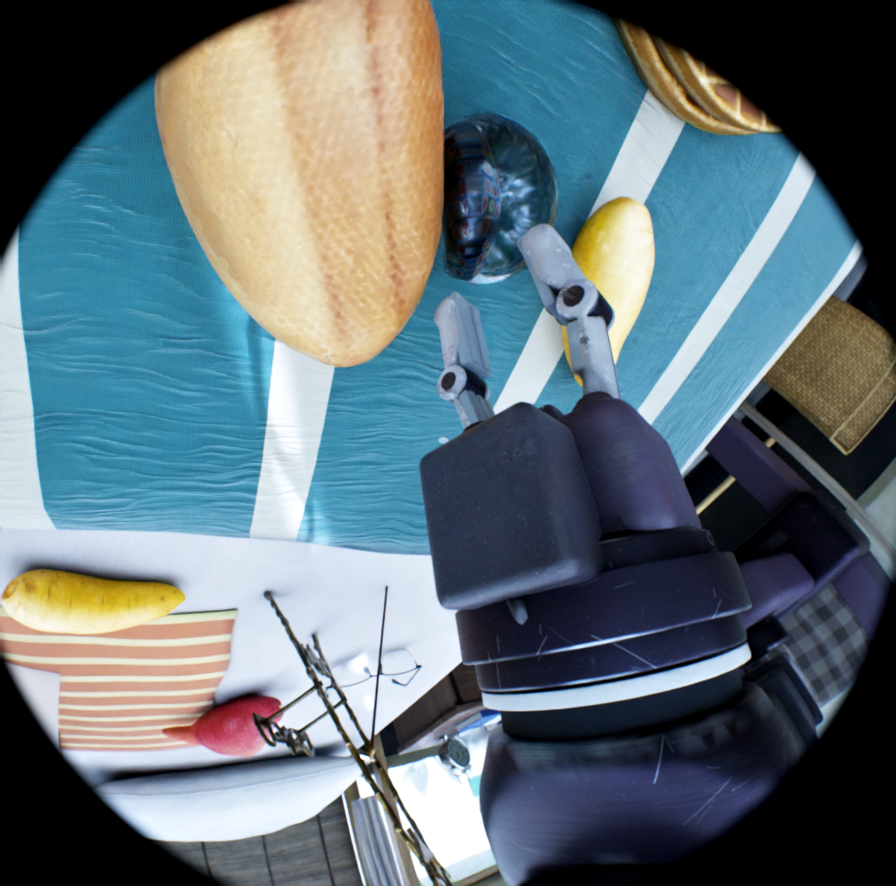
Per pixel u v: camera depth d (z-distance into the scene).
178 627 0.382
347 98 0.101
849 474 1.308
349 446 0.285
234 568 0.351
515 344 0.277
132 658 0.397
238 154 0.105
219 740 0.494
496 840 0.082
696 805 0.057
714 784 0.057
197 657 0.434
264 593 0.385
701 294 0.299
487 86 0.168
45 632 0.325
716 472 1.748
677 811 0.058
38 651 0.341
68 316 0.174
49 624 0.255
